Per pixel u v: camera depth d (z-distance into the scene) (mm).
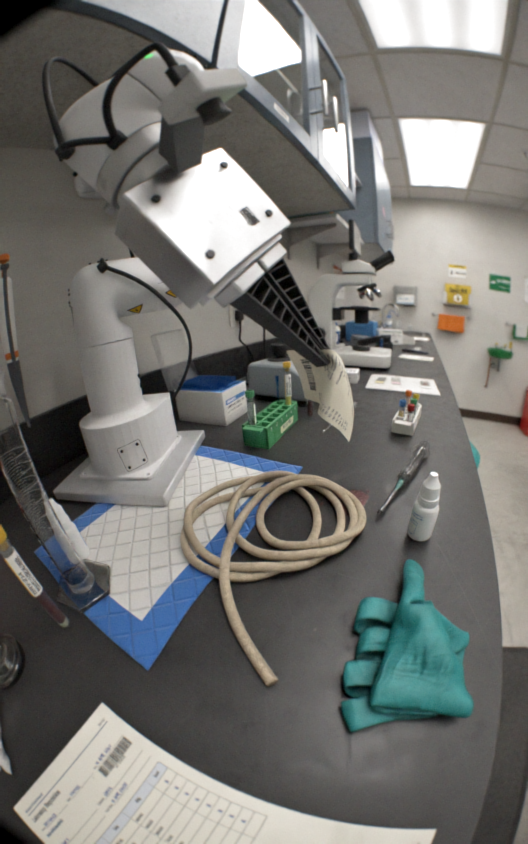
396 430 478
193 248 141
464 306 2533
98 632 150
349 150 677
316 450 431
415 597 163
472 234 2169
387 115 940
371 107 882
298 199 728
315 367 260
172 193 126
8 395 289
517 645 721
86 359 280
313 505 298
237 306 199
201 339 717
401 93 706
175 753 81
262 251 189
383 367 929
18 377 240
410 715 106
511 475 1849
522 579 1016
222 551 223
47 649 119
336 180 601
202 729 101
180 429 519
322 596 203
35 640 121
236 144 378
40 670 99
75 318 259
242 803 57
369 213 1223
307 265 1257
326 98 355
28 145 138
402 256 2579
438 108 761
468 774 58
